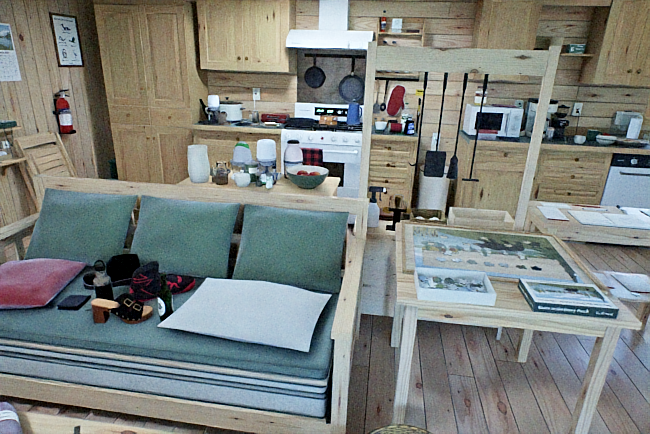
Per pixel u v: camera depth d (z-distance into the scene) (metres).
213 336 1.703
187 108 4.117
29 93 3.632
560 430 1.870
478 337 2.497
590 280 1.656
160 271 2.154
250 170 2.445
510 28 3.574
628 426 1.904
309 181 2.316
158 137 4.244
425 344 2.418
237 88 4.406
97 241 2.184
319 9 3.852
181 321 1.677
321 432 1.634
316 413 1.624
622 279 2.458
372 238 2.377
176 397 1.703
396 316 2.319
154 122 4.194
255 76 4.337
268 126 3.898
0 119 3.377
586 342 2.484
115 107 4.201
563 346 2.441
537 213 2.305
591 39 3.714
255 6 3.812
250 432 1.808
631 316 1.433
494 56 1.978
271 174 2.344
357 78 4.177
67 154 3.912
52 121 3.902
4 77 3.376
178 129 4.182
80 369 1.730
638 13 3.406
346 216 2.145
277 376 1.591
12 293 1.807
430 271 1.627
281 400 1.628
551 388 2.116
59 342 1.694
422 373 2.189
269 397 1.631
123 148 4.341
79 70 4.187
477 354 2.348
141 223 2.202
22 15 3.499
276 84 4.333
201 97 4.303
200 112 4.308
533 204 2.457
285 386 1.599
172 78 4.018
